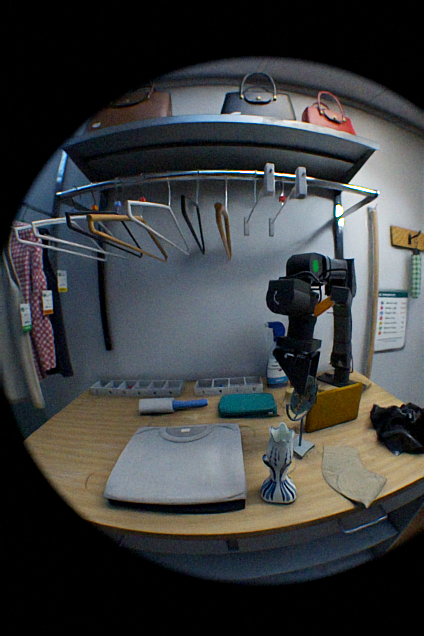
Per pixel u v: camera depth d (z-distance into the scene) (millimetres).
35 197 531
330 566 473
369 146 444
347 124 492
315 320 388
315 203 743
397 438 375
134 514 227
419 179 795
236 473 310
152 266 691
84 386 714
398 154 755
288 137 476
